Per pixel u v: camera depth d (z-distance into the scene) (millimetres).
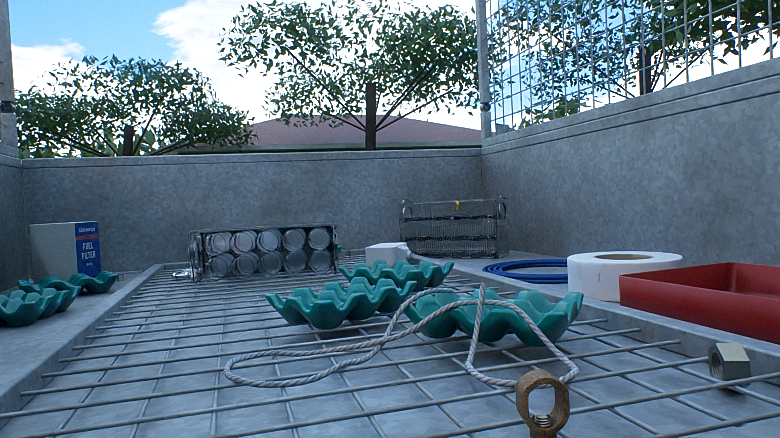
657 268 727
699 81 887
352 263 1276
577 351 521
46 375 484
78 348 581
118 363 560
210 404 428
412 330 503
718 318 553
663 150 965
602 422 359
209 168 1450
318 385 460
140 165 1405
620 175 1075
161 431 380
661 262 729
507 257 1340
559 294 683
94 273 1226
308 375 449
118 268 1392
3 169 1221
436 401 374
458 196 1650
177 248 1431
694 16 6299
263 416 398
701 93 887
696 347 475
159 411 419
